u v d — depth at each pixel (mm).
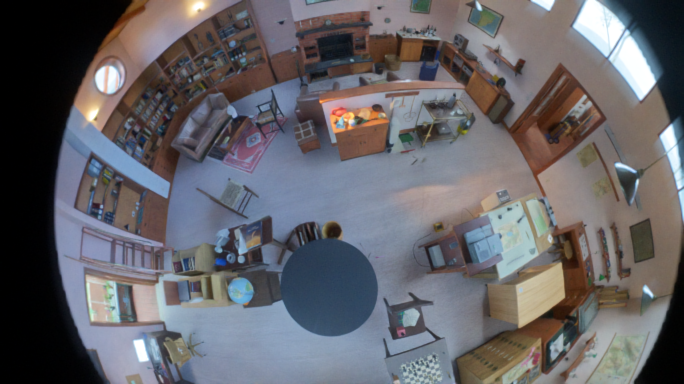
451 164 3093
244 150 3178
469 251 1388
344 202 2835
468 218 2774
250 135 3307
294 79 3952
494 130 3457
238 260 1873
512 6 1382
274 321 2233
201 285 1540
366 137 2611
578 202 2023
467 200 2874
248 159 3102
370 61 3636
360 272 1502
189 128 2729
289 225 2708
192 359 1751
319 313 1383
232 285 1506
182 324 1986
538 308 1592
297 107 2740
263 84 3737
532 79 2170
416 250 2613
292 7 2030
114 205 1158
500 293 2039
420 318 1904
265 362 1986
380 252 2602
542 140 3525
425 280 2474
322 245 1570
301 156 3107
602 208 1453
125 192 1557
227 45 2315
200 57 2269
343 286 1463
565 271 2128
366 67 3810
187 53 1774
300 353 2091
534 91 2276
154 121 2157
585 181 1777
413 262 2558
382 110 2464
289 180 2953
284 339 2150
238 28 2182
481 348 1956
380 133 2600
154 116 2117
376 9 2829
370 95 2308
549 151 3415
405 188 2922
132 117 1393
